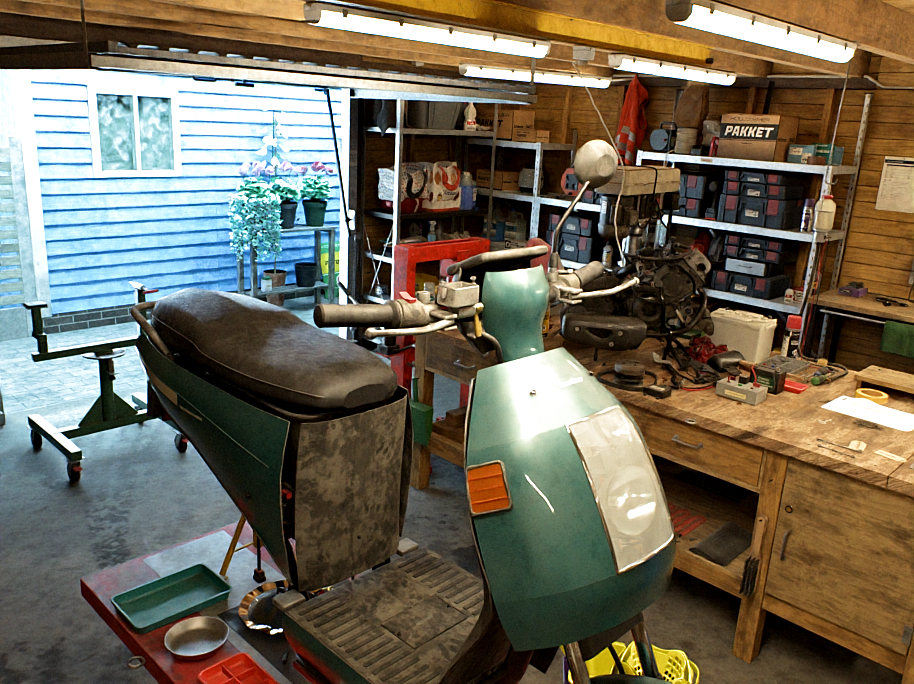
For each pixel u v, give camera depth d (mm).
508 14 2504
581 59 3710
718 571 2796
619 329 3141
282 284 7289
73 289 6160
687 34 3221
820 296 4677
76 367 5392
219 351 1736
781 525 2589
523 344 1260
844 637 2513
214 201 6835
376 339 6036
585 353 3360
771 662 2769
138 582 2182
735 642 2780
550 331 3682
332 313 1094
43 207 5863
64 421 4488
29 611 2825
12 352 5630
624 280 3267
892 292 4818
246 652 1926
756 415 2733
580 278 1463
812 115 5021
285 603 1625
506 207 6946
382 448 1698
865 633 2451
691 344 3393
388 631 1557
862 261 4911
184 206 6662
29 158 5714
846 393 3021
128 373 5330
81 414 4600
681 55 3284
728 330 3375
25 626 2744
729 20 2260
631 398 2889
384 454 1708
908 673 2379
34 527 3374
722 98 5417
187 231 6734
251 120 6910
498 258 1232
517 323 1246
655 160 5850
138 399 4418
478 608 1642
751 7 2337
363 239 5997
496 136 6293
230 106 6740
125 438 4307
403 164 5922
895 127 4662
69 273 6113
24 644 2654
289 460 1659
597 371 3124
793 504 2548
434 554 1838
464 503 3789
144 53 2838
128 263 6432
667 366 3190
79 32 4262
